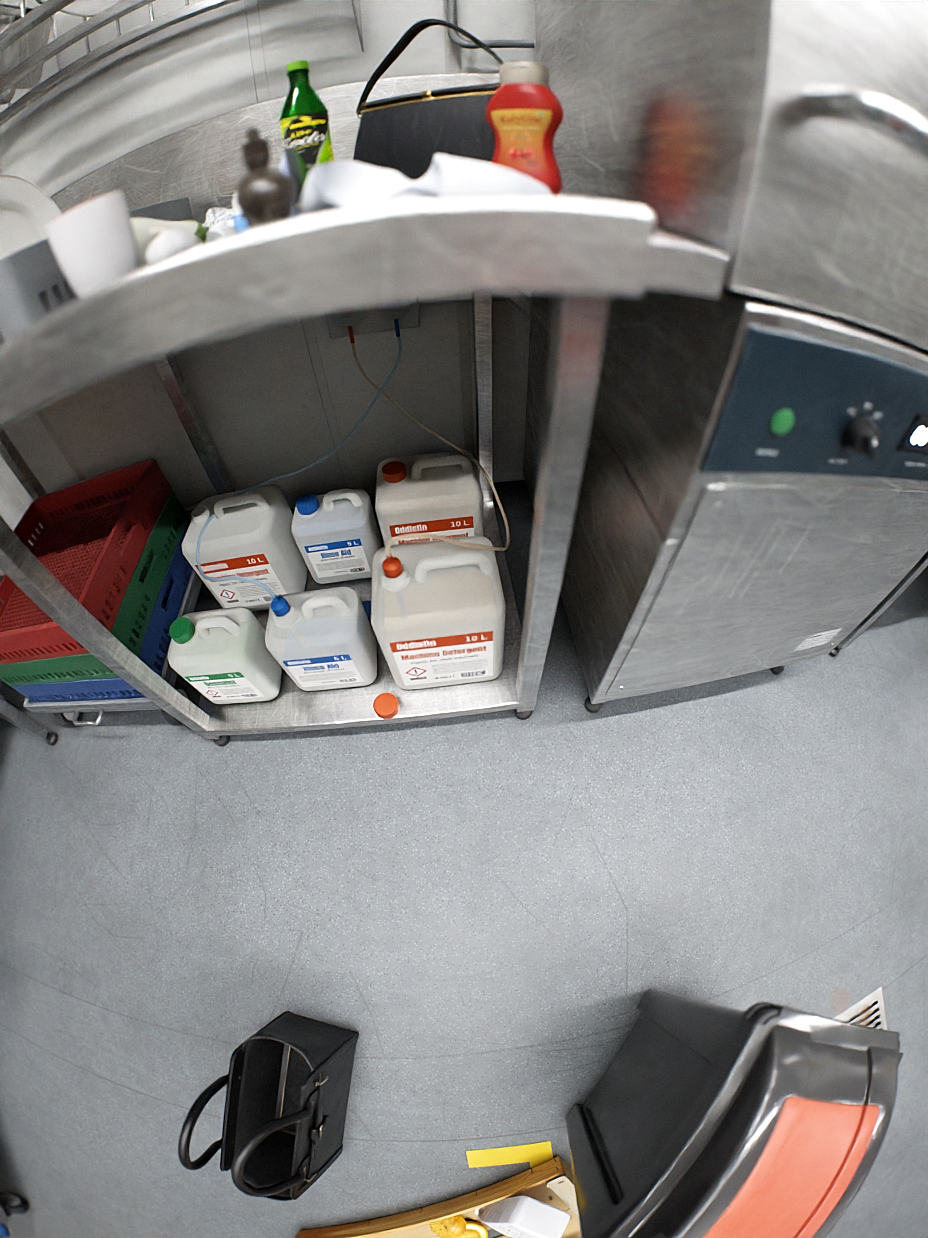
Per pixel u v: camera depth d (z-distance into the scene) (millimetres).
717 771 867
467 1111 476
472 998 623
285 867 769
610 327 488
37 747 879
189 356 816
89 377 220
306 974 639
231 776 882
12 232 248
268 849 789
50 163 319
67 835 746
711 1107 224
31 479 859
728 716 942
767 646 735
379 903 735
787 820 780
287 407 993
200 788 860
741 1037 278
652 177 271
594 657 774
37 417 784
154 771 876
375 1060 540
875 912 608
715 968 617
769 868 724
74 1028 447
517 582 1196
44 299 240
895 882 636
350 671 841
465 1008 611
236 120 414
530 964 661
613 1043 551
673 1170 180
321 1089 395
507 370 1004
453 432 1137
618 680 741
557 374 336
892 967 514
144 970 589
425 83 430
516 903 734
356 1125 445
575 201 195
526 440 1119
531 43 353
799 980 562
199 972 611
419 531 930
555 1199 328
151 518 849
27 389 204
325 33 316
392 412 1060
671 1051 404
